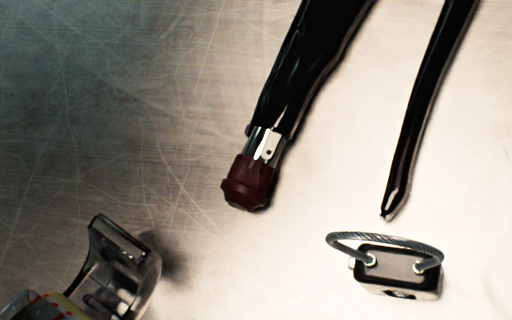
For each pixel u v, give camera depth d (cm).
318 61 41.9
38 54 46.3
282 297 41.8
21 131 45.6
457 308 40.4
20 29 46.7
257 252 42.4
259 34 44.4
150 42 45.3
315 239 42.1
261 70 44.1
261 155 41.4
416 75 41.4
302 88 41.8
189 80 44.6
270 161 41.7
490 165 41.4
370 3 43.2
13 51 46.6
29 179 45.0
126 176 44.2
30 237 44.5
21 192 45.0
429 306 40.6
